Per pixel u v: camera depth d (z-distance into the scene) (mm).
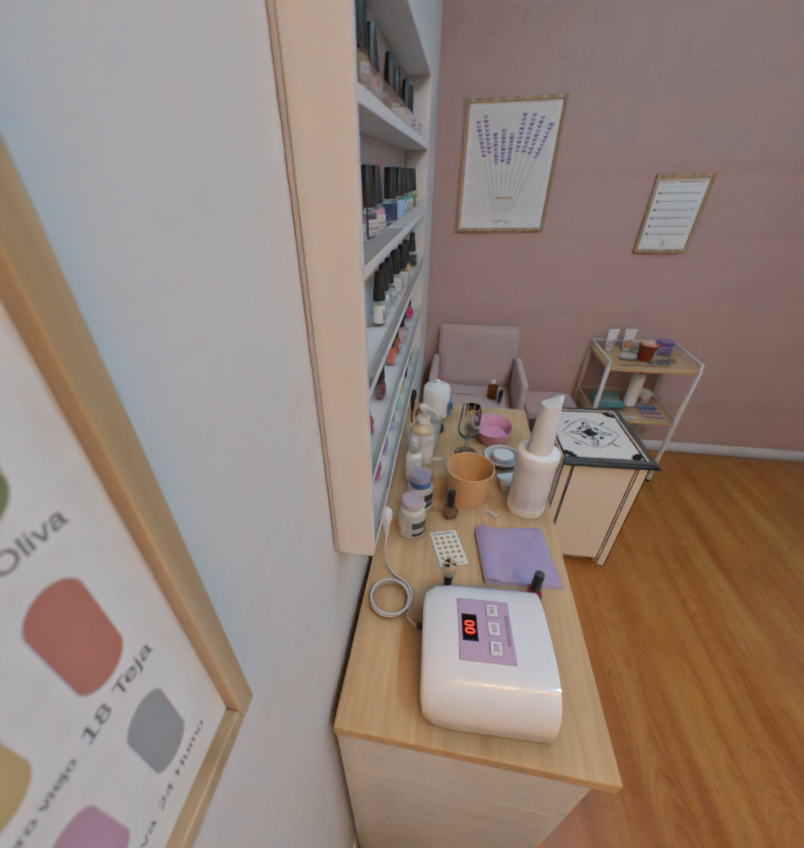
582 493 1604
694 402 2340
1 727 123
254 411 288
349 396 413
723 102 1622
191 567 199
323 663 554
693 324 2106
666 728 1286
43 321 116
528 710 530
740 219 1824
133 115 162
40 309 115
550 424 793
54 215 134
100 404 138
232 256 243
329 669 594
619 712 1327
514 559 813
